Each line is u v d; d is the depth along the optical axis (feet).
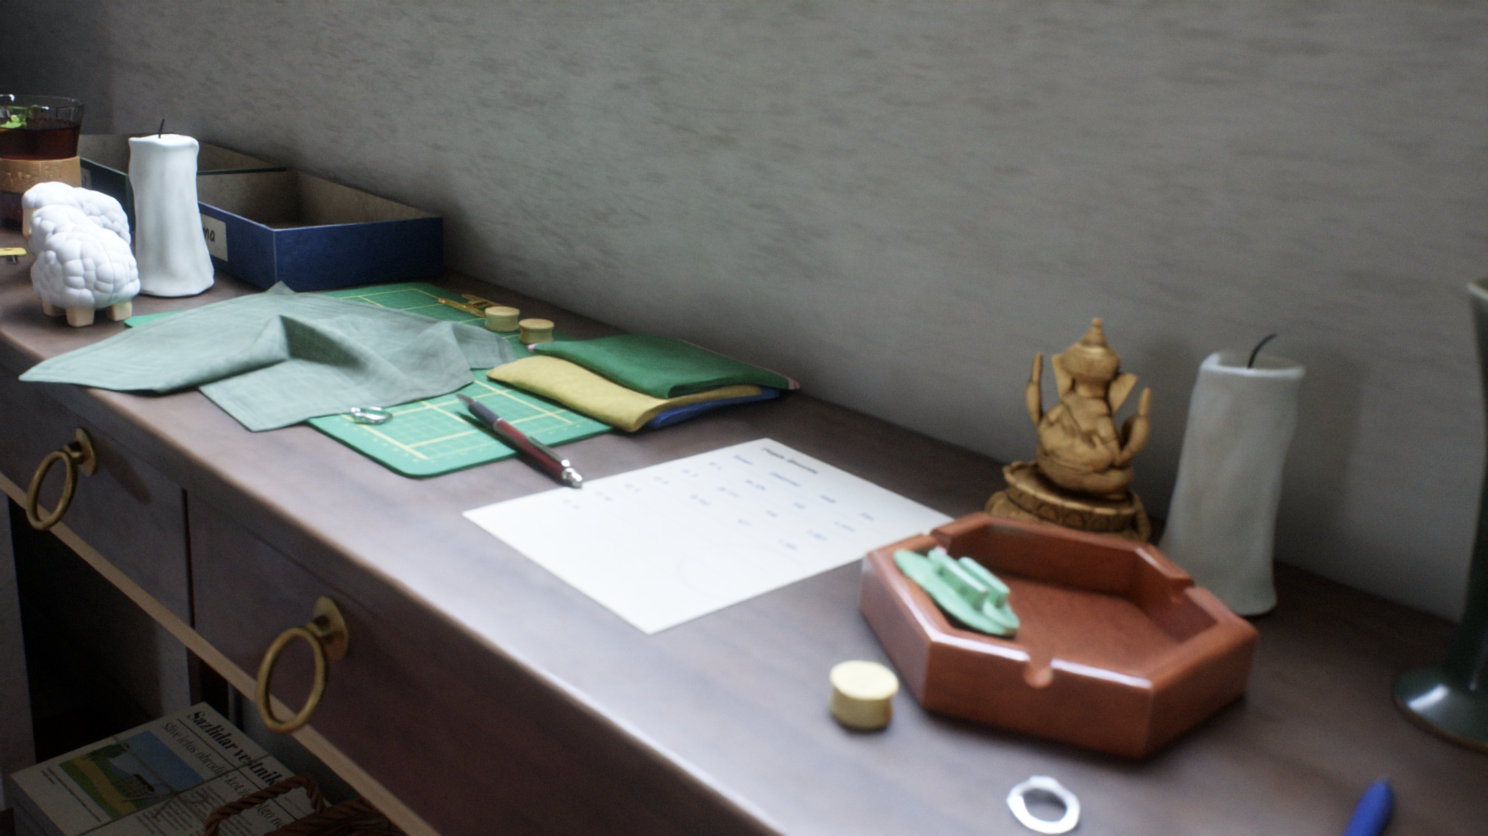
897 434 2.620
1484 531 1.640
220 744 4.683
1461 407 1.955
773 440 2.527
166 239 3.133
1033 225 2.389
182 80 4.657
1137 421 2.054
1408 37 1.912
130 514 2.744
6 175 3.626
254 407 2.462
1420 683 1.731
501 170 3.476
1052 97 2.317
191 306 3.108
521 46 3.319
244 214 3.964
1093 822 1.437
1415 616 2.006
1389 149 1.957
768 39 2.746
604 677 1.638
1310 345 2.089
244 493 2.121
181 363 2.632
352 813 4.103
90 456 2.818
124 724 6.268
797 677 1.675
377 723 2.157
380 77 3.789
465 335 2.888
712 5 2.839
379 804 2.218
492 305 3.282
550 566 1.920
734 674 1.669
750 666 1.691
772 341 2.901
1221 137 2.125
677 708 1.583
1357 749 1.628
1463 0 1.856
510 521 2.064
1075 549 1.942
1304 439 2.124
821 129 2.691
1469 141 1.883
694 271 3.034
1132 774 1.532
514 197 3.459
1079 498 2.137
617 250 3.211
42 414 3.002
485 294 3.445
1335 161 2.012
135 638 6.031
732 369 2.713
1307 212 2.054
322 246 3.321
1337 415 2.081
